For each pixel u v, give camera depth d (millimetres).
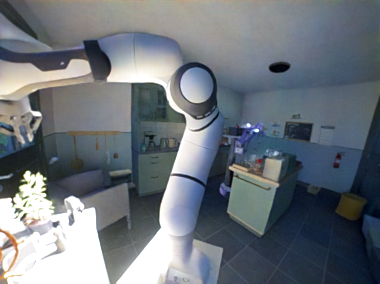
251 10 1114
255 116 4330
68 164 2121
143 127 2793
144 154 2293
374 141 2066
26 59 179
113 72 260
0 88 183
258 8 1075
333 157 2679
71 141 2095
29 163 1093
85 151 2252
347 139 2441
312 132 3035
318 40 1333
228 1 1049
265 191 1548
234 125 4602
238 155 4018
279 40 1499
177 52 283
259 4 1028
